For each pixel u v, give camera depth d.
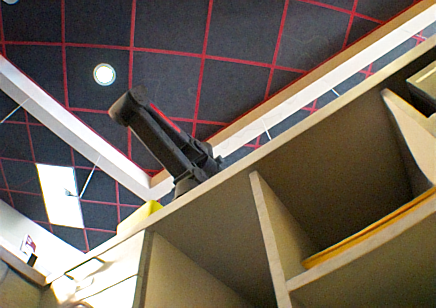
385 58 3.320
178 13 2.255
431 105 0.444
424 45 0.513
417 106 0.508
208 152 0.964
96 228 4.559
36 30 2.211
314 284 0.380
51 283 0.826
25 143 3.666
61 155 3.803
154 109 0.821
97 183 4.083
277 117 2.578
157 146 0.760
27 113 3.440
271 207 0.565
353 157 0.626
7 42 2.228
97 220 4.465
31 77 2.427
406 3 2.235
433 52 0.501
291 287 0.386
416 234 0.344
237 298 0.858
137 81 2.539
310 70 2.562
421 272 0.402
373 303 0.437
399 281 0.407
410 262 0.380
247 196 0.665
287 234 0.560
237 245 0.753
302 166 0.630
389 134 0.600
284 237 0.527
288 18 2.316
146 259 0.640
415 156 0.533
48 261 4.224
